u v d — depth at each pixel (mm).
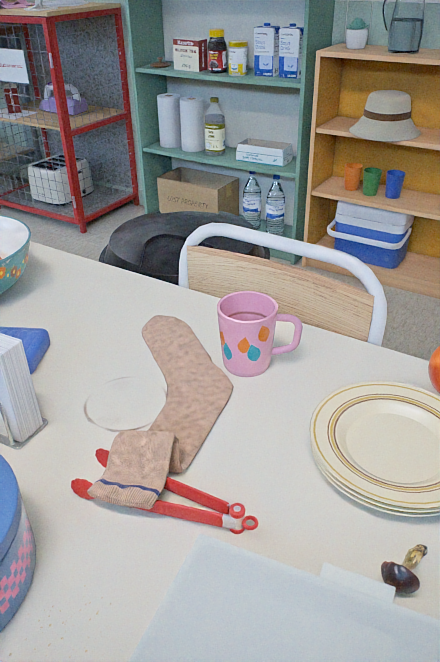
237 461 643
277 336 848
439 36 2102
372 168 2365
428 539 554
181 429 675
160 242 1438
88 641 477
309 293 920
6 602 479
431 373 705
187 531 566
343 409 667
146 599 507
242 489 609
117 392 747
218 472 630
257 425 691
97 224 3076
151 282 992
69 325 883
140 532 566
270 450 656
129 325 880
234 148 2767
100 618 493
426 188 2391
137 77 2623
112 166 3271
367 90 2326
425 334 2155
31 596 511
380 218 2336
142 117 2731
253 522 574
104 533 566
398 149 2374
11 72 2669
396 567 493
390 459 617
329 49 2153
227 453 653
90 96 3109
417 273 2395
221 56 2426
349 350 816
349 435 647
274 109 2579
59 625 489
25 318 902
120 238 1480
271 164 2529
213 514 554
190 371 768
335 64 2267
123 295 956
